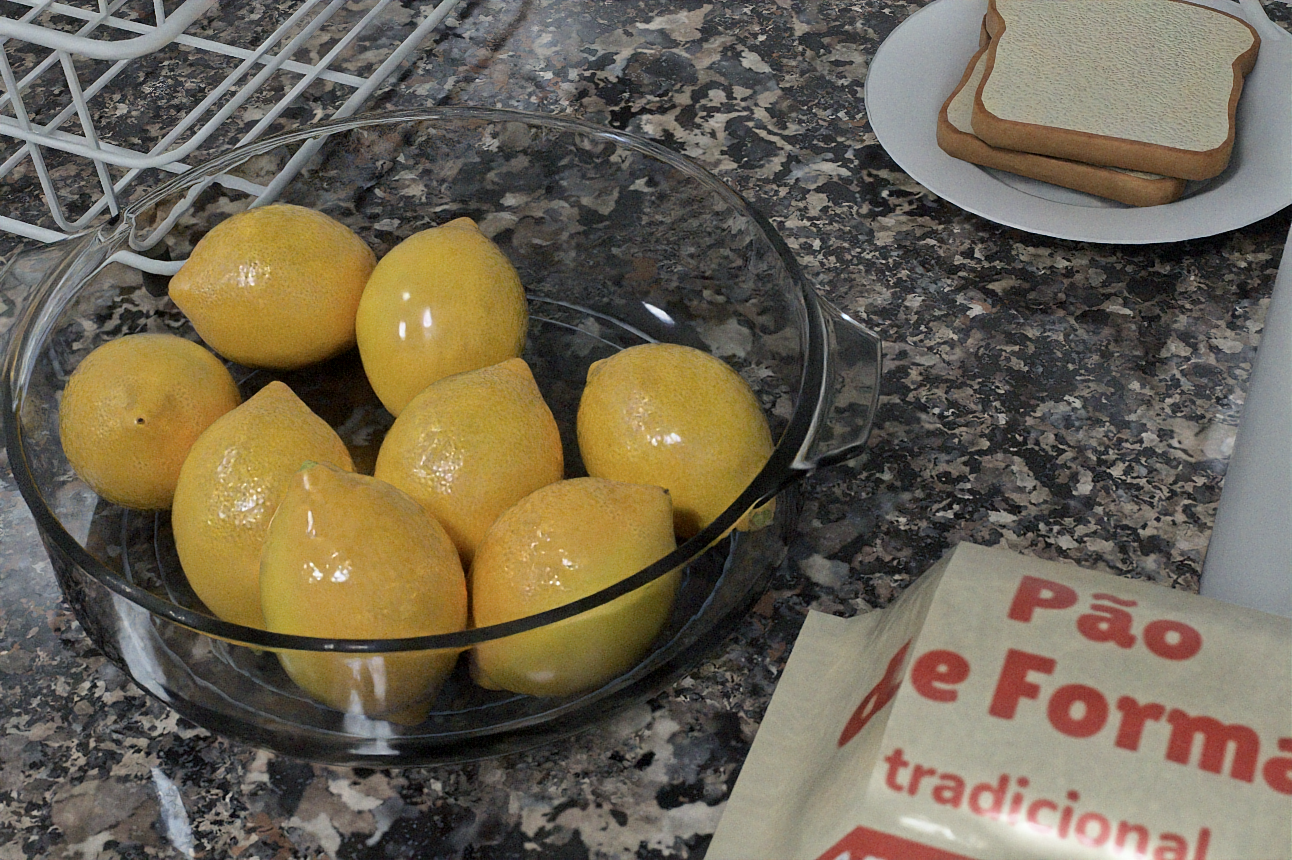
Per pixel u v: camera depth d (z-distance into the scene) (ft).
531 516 2.000
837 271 2.609
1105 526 2.276
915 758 1.618
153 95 2.944
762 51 2.974
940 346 2.500
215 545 2.059
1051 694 1.645
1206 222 2.561
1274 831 1.550
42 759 2.091
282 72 2.976
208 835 2.017
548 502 2.005
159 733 2.110
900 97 2.783
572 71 2.953
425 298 2.277
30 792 2.062
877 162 2.772
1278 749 1.598
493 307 2.297
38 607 2.241
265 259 2.328
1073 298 2.556
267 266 2.327
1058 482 2.327
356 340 2.423
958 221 2.675
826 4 3.058
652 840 1.996
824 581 2.231
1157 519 2.281
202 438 2.112
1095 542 2.259
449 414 2.114
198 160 2.827
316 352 2.383
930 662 1.674
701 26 3.027
